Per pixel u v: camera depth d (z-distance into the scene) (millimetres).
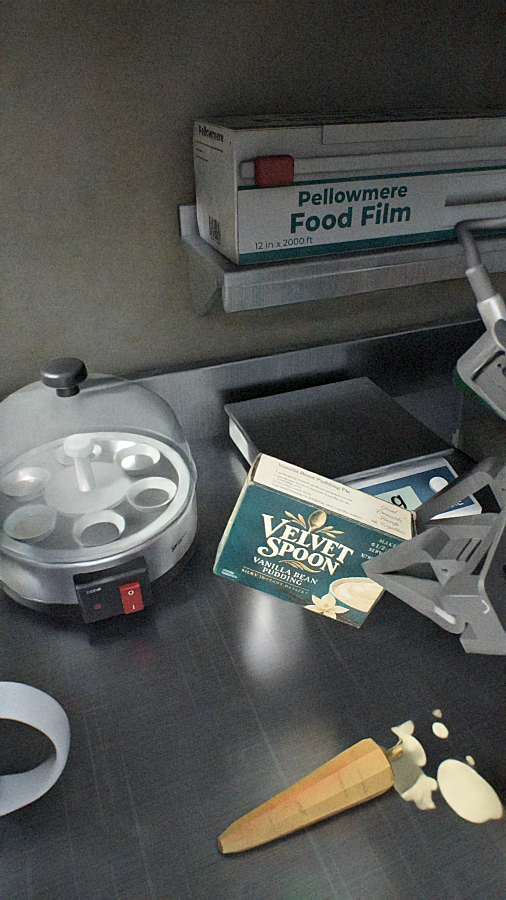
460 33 635
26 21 495
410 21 610
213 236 573
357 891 348
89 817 383
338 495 372
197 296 643
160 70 550
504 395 258
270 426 677
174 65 552
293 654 487
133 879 354
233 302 534
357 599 392
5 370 643
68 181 570
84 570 480
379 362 801
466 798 391
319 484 374
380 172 534
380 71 625
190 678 469
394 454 629
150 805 389
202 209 586
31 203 568
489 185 584
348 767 379
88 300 637
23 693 313
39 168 555
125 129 565
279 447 641
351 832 375
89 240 605
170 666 478
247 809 387
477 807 386
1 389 652
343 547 368
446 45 636
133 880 354
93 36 517
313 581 390
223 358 723
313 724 436
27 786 355
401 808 387
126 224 611
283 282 542
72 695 456
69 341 653
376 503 378
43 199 570
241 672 473
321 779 376
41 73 517
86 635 504
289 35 575
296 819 364
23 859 363
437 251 588
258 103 597
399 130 518
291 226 529
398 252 572
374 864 360
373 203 547
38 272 603
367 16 592
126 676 470
